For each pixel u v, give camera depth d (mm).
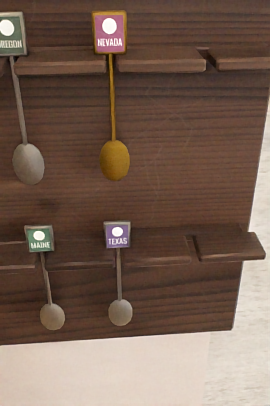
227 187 343
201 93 301
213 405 516
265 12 276
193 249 373
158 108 304
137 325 417
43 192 332
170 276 387
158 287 393
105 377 473
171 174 333
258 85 301
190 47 273
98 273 379
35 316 400
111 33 250
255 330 452
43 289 383
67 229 352
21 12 241
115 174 298
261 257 329
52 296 388
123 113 304
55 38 274
